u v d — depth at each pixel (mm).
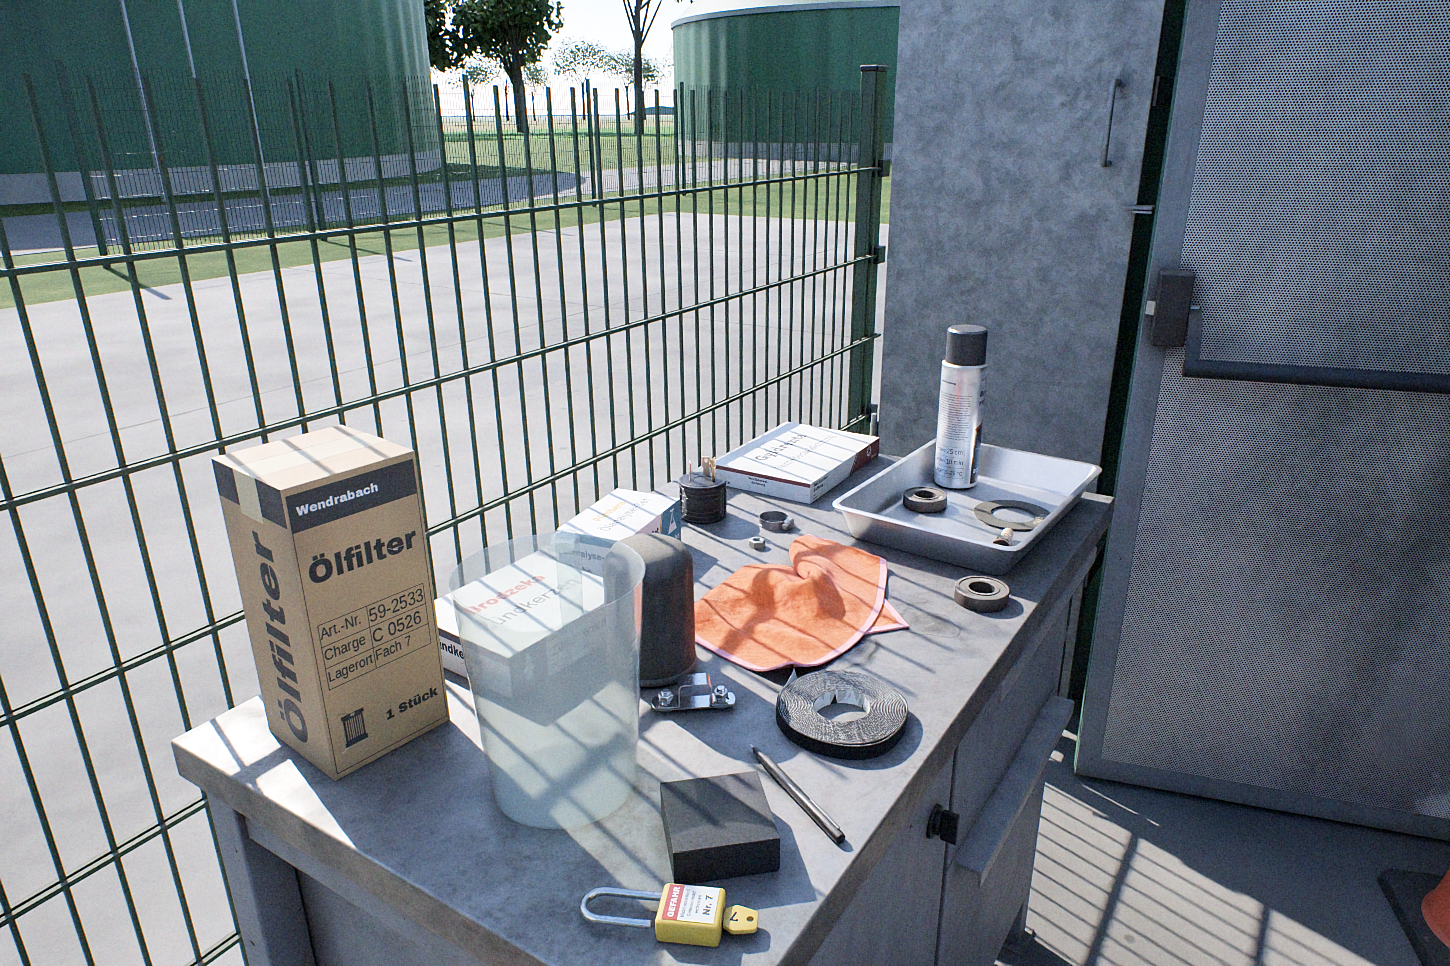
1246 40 1581
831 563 1190
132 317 7221
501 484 3901
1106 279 1877
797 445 1559
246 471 770
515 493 1423
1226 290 1718
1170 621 1958
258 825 874
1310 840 1969
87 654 2690
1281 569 1856
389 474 803
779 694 923
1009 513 1366
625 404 4959
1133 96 1755
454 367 5714
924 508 1365
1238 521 1849
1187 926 1765
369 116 1108
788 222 13080
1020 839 1499
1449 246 1594
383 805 801
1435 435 1696
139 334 6653
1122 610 1982
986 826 1217
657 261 9735
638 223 13110
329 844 774
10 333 6718
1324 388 1724
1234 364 1661
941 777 1037
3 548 3358
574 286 8364
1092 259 1879
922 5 1905
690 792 765
